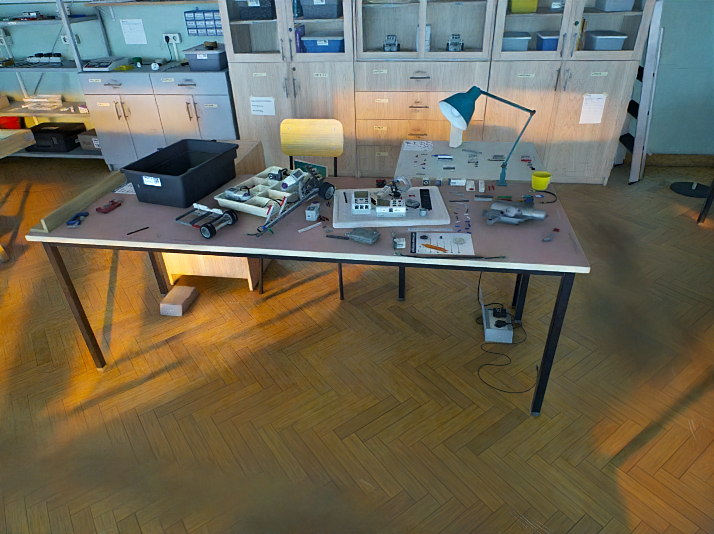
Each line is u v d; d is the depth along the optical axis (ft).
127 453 5.940
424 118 12.197
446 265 5.266
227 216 5.949
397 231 5.658
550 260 5.009
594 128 11.672
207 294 8.812
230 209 6.324
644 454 5.704
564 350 7.260
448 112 6.550
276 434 6.113
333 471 5.640
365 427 6.163
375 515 5.173
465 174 7.111
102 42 14.255
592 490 5.339
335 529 5.058
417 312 8.163
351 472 5.621
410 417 6.277
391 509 5.224
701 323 7.692
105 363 7.205
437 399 6.521
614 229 10.432
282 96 12.479
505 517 5.110
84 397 6.752
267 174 7.183
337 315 8.161
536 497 5.290
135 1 13.169
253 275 8.860
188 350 7.523
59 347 7.680
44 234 5.875
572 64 11.012
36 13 13.480
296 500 5.347
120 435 6.176
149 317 8.276
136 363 7.309
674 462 5.602
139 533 5.086
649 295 8.368
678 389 6.540
